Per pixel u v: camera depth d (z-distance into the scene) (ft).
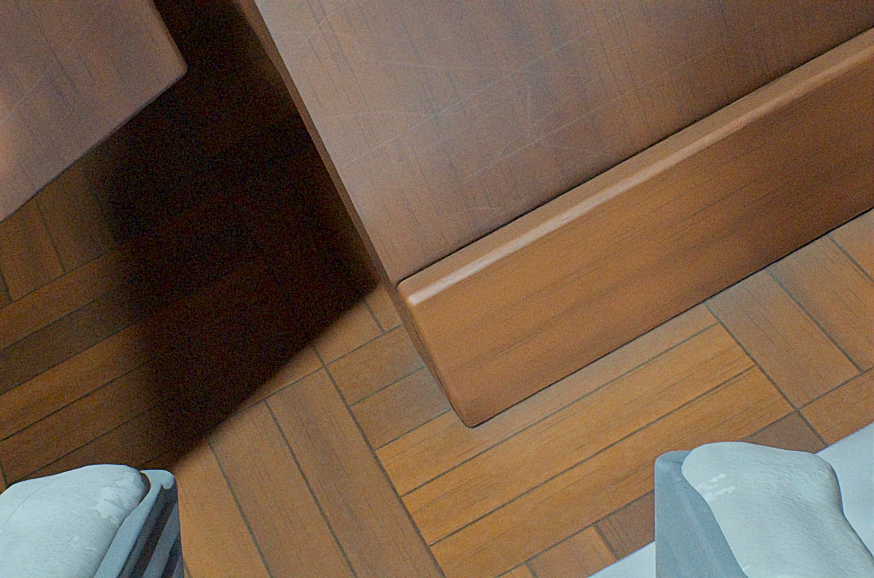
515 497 1.865
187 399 2.121
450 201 1.801
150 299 2.269
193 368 2.155
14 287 2.374
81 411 2.165
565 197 1.838
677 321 1.964
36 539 0.410
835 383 1.837
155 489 0.447
